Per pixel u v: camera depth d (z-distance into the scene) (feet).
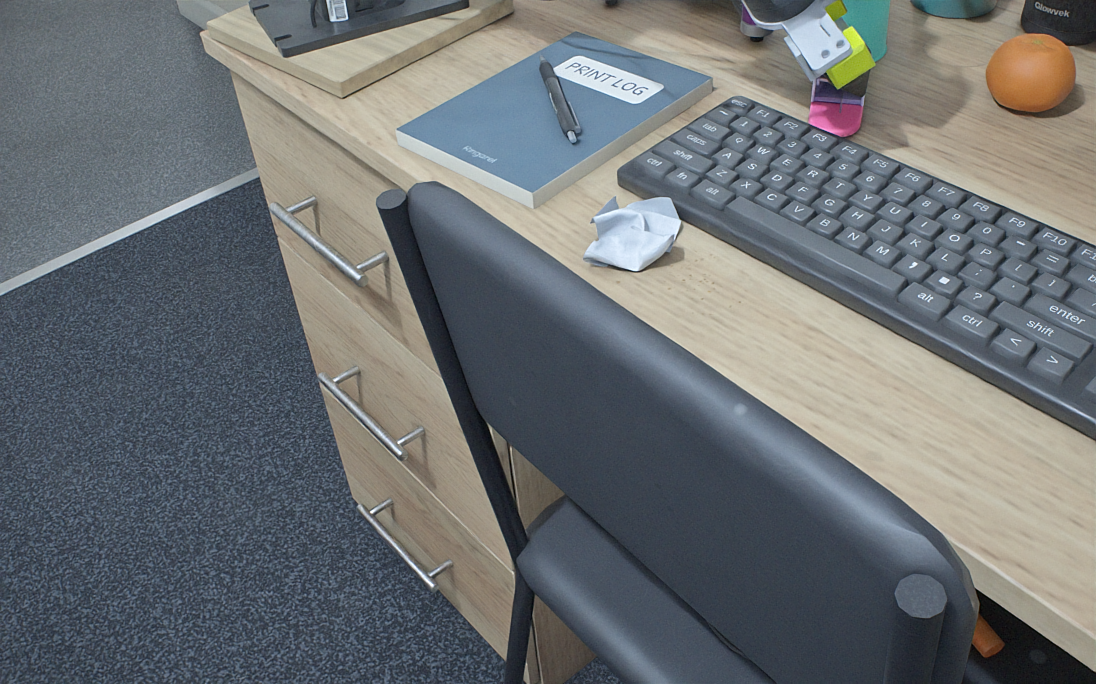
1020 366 1.861
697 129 2.497
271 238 6.691
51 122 8.144
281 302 6.182
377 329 3.456
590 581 2.758
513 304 1.847
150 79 8.575
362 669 4.295
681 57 2.939
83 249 6.738
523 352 1.952
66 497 5.129
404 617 4.473
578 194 2.454
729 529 1.657
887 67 2.817
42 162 7.673
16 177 7.538
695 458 1.602
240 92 3.427
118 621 4.552
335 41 3.027
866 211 2.217
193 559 4.786
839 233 2.184
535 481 3.356
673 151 2.438
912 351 1.975
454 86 2.904
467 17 3.110
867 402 1.883
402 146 2.674
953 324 1.938
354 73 2.888
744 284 2.160
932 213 2.171
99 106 8.282
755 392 1.923
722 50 2.954
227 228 6.816
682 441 1.604
